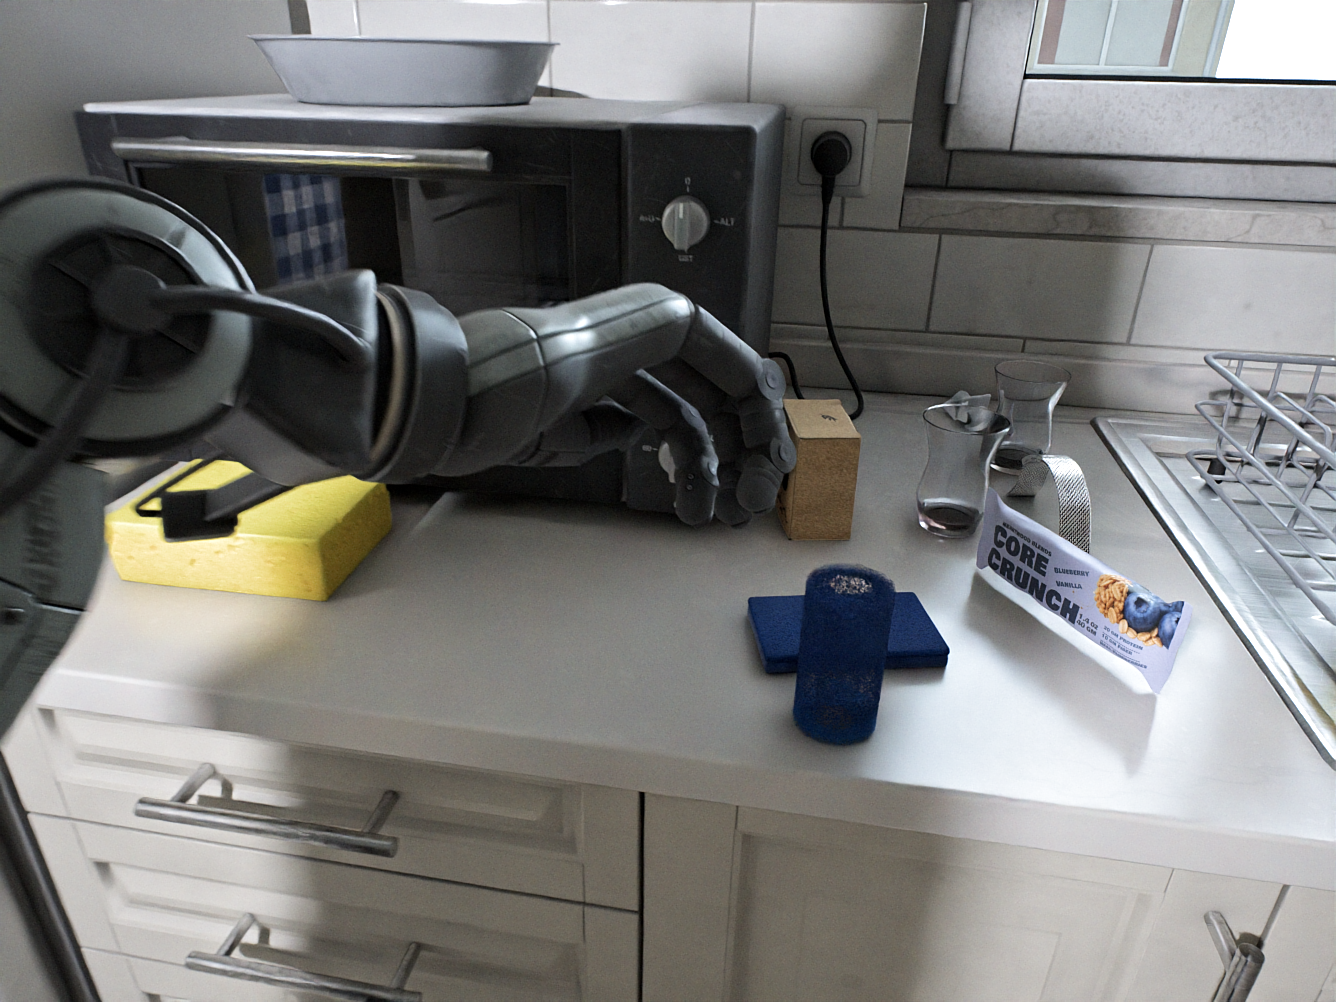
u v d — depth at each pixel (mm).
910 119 867
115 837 633
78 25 646
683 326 354
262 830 534
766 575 618
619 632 553
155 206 226
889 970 555
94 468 237
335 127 580
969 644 548
